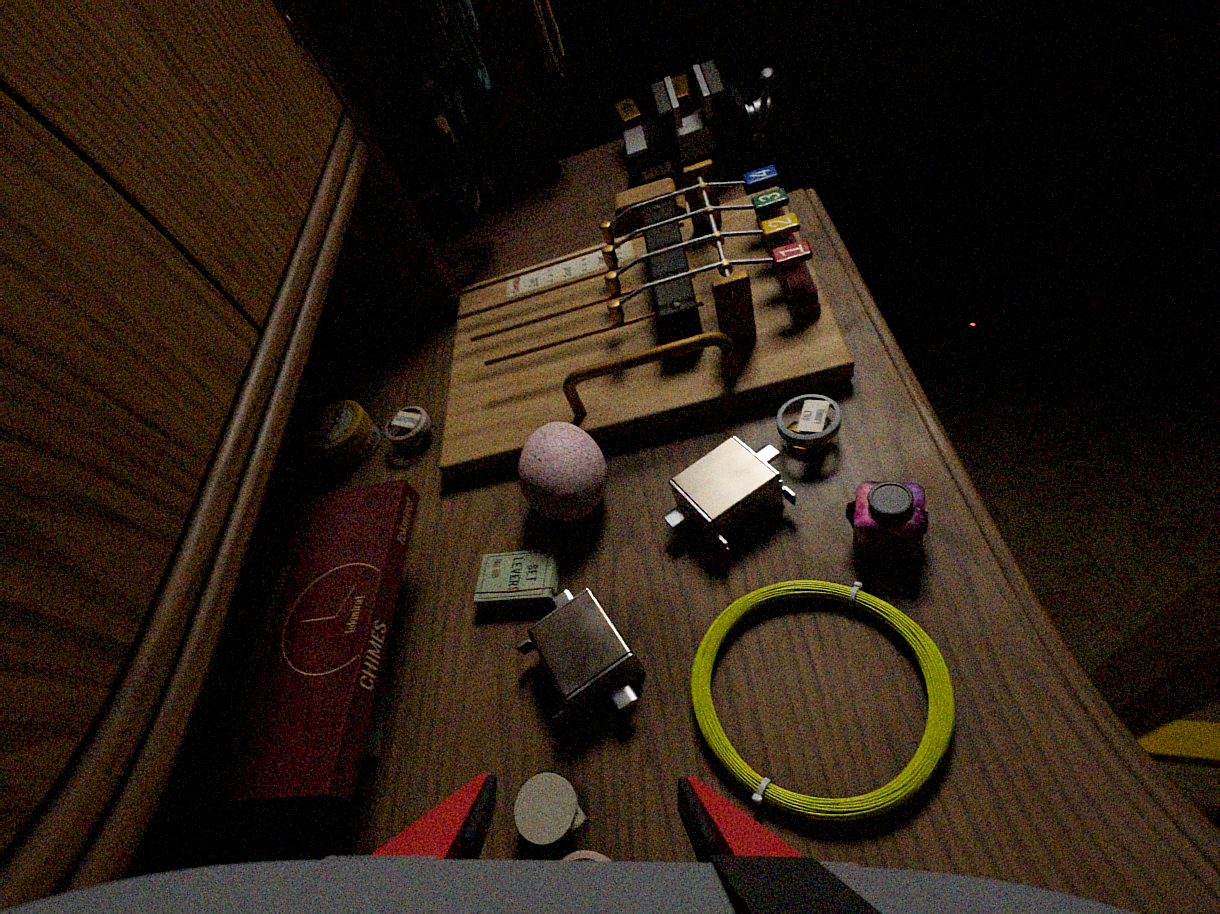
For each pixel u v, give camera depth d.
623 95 1.273
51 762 0.190
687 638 0.355
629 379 0.460
